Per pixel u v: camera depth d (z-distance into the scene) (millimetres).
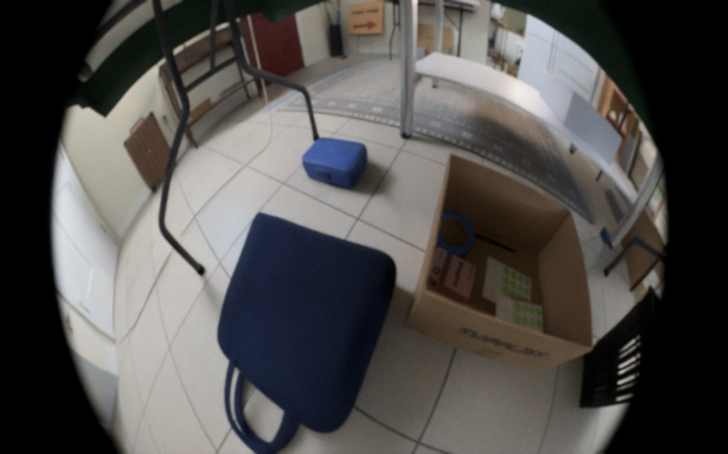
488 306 318
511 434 157
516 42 2717
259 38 1440
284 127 919
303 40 1951
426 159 620
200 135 1317
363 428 234
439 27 791
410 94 570
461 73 564
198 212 611
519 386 209
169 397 205
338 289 276
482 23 1256
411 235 452
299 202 559
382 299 274
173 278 433
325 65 2001
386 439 218
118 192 589
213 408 230
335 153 555
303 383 224
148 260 494
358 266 286
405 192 537
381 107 902
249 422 229
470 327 208
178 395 220
